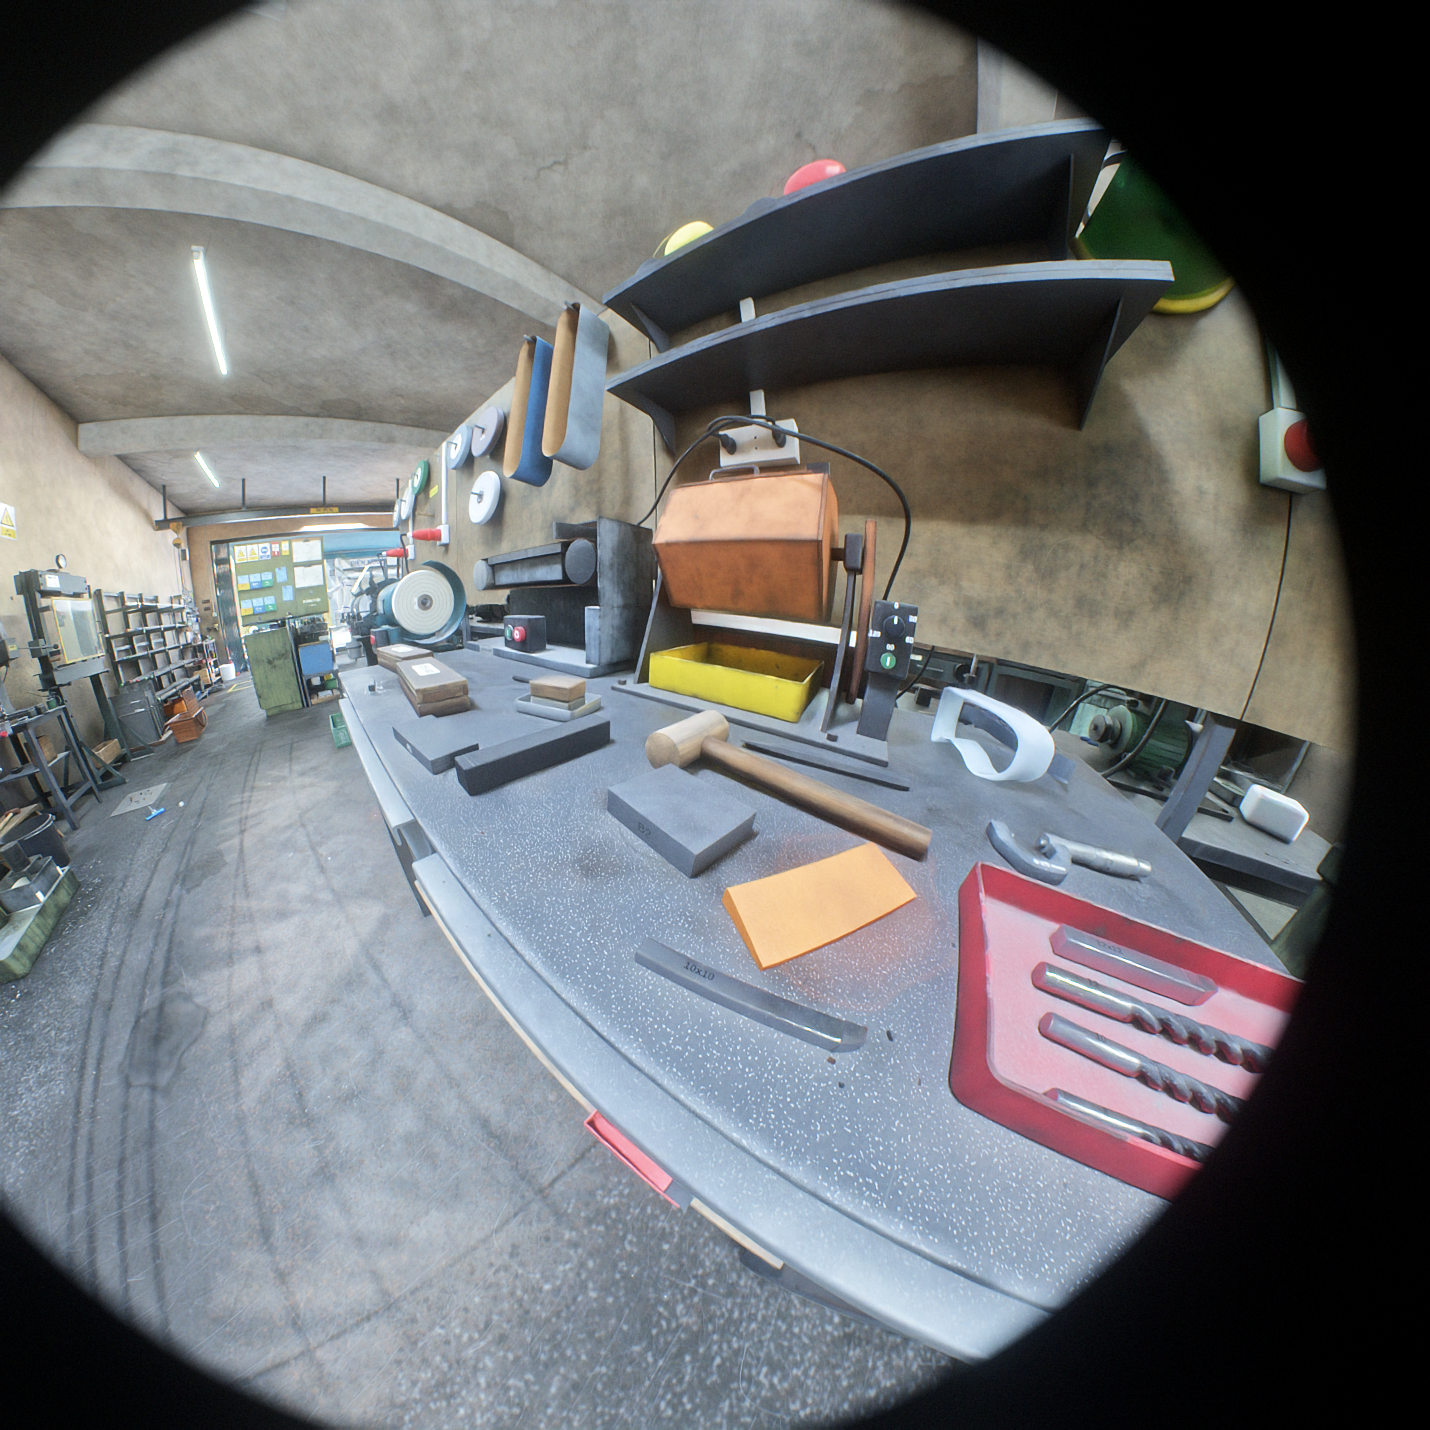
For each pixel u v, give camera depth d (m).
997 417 0.186
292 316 1.132
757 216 0.179
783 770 0.221
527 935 0.133
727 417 0.341
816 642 0.587
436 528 1.499
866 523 0.274
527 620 0.654
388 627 1.060
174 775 1.481
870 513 0.371
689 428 0.538
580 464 0.652
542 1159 0.323
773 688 0.354
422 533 1.324
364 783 1.690
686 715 0.402
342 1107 0.346
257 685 2.558
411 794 0.242
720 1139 0.067
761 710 0.371
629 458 0.659
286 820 1.288
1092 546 0.146
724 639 0.743
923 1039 0.058
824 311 0.205
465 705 0.421
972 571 0.283
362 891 0.983
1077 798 0.136
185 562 3.655
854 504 0.384
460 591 1.010
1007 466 0.202
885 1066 0.055
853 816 0.174
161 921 0.587
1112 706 0.686
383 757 0.298
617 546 0.526
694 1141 0.068
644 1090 0.091
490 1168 0.298
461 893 0.207
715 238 0.230
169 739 2.026
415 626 0.939
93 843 0.731
